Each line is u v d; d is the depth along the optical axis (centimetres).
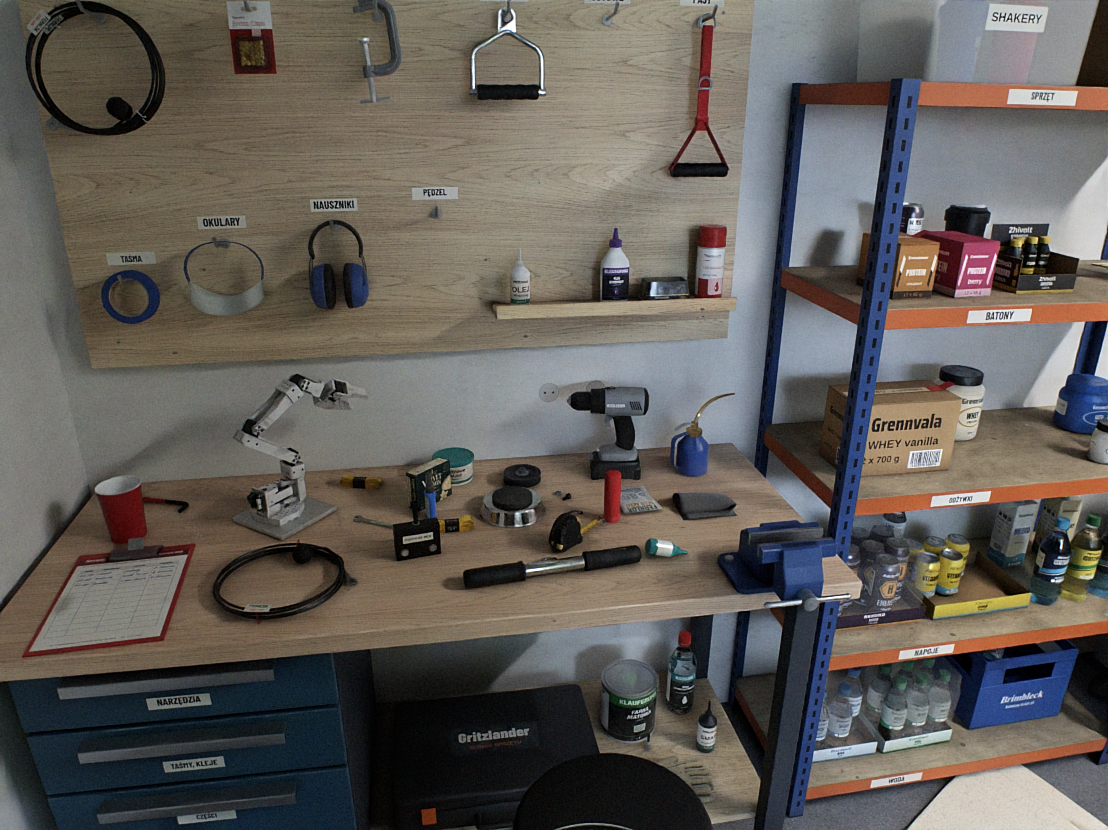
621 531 168.6
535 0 163.0
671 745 206.9
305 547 155.1
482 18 162.6
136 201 164.4
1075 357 221.9
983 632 195.5
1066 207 204.1
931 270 162.6
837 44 179.4
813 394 212.0
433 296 182.3
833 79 182.2
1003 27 147.5
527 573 150.2
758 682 241.3
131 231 166.4
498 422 200.0
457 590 148.1
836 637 194.4
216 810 146.4
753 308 200.0
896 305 159.3
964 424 199.1
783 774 176.6
